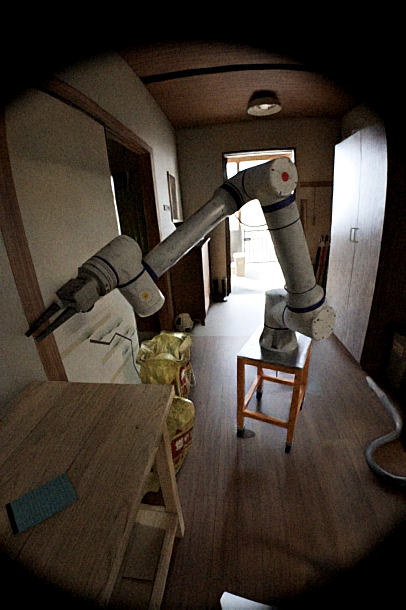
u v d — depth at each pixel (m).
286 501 1.108
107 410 0.682
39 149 0.907
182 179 3.566
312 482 1.177
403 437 1.321
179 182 3.570
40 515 0.410
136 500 0.448
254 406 1.736
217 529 1.028
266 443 1.438
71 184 1.136
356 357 2.016
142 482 0.483
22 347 0.820
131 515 0.421
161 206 2.594
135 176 3.413
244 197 0.895
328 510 1.035
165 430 0.776
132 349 1.871
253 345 1.359
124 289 0.727
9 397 0.756
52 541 0.371
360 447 1.318
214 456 1.393
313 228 3.557
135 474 0.494
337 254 2.342
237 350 2.478
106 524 0.401
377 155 1.473
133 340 1.893
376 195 1.574
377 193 1.558
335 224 2.337
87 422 0.643
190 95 2.308
